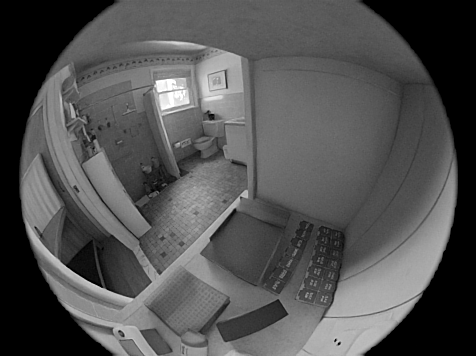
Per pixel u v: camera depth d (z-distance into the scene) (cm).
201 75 214.8
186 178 208.5
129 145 166.7
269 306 14.7
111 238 104.7
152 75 146.6
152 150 208.6
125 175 173.8
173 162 210.5
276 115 23.0
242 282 20.0
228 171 216.5
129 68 106.1
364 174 17.6
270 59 15.7
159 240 113.2
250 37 8.5
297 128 22.1
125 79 112.2
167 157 210.3
